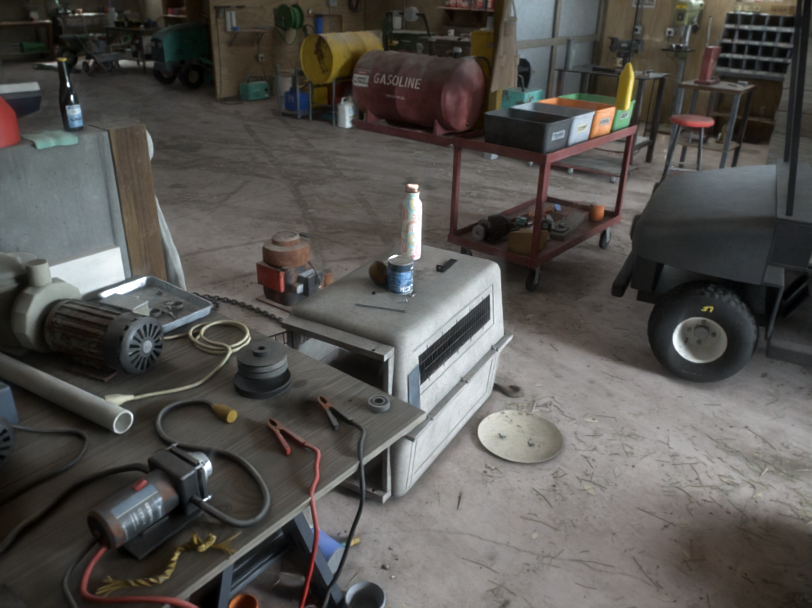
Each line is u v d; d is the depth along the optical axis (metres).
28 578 0.995
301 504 1.152
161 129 7.712
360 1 10.836
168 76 10.464
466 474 2.401
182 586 0.990
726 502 2.287
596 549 2.089
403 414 1.396
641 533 2.153
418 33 9.871
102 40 12.867
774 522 2.202
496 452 2.513
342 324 2.121
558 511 2.239
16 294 1.536
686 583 1.972
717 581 1.979
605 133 3.905
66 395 1.364
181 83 10.455
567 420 2.708
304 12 10.170
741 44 7.572
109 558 1.034
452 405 2.441
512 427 2.656
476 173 6.161
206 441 1.303
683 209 2.914
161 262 2.480
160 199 5.289
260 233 4.622
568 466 2.450
